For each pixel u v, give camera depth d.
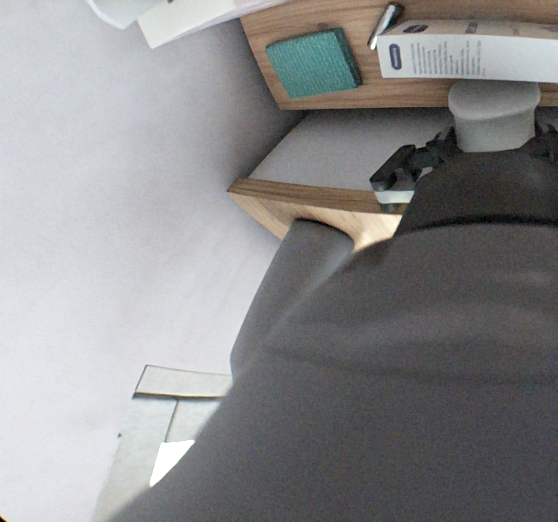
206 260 0.142
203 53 0.159
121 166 0.083
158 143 0.118
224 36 0.181
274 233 0.229
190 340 0.086
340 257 0.182
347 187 0.204
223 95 0.190
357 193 0.190
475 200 0.068
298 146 0.253
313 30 0.203
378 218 0.178
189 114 0.150
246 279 0.182
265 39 0.204
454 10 0.198
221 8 0.082
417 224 0.065
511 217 0.062
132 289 0.062
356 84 0.229
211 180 0.171
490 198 0.069
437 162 0.168
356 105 0.262
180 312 0.092
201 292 0.123
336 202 0.180
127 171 0.087
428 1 0.193
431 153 0.182
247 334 0.091
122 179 0.082
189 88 0.149
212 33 0.165
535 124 0.221
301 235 0.173
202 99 0.164
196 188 0.152
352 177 0.215
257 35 0.200
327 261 0.168
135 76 0.094
